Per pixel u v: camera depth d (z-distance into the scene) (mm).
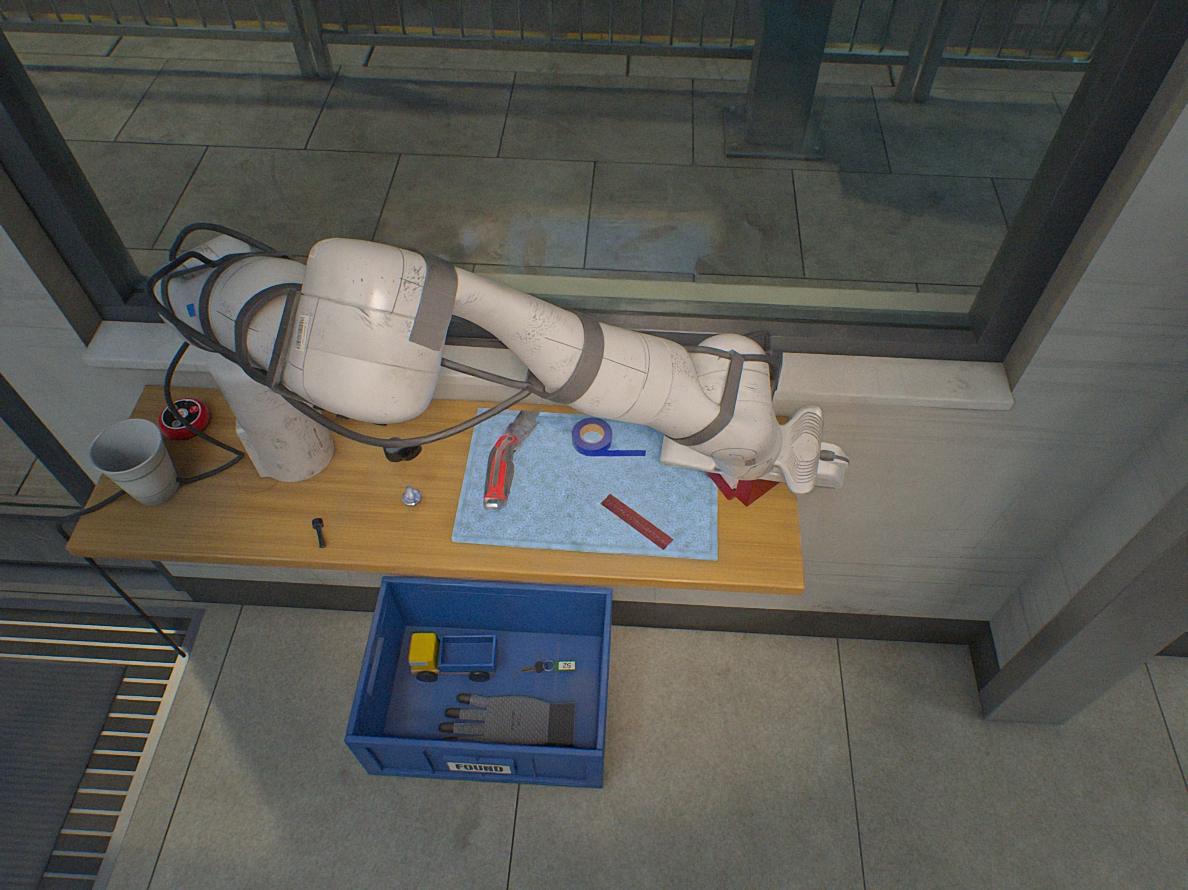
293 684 1645
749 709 1623
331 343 504
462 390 1152
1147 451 1149
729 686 1649
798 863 1466
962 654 1691
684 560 1019
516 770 1493
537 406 1156
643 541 1029
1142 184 838
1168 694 1647
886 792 1536
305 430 1026
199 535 1034
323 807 1513
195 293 731
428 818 1504
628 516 1047
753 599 1599
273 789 1530
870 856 1473
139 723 1597
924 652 1693
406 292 508
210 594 1714
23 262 1007
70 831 1486
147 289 694
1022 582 1488
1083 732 1602
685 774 1551
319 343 506
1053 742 1591
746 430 686
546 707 1589
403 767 1518
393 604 1603
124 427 1027
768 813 1513
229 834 1486
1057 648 1353
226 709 1615
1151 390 1076
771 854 1474
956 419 1143
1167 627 1262
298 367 516
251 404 955
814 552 1447
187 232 795
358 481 1082
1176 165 819
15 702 1612
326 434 1079
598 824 1500
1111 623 1261
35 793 1516
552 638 1691
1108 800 1531
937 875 1456
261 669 1662
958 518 1337
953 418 1142
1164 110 801
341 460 1101
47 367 1163
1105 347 1020
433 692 1624
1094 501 1273
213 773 1546
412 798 1523
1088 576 1279
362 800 1521
